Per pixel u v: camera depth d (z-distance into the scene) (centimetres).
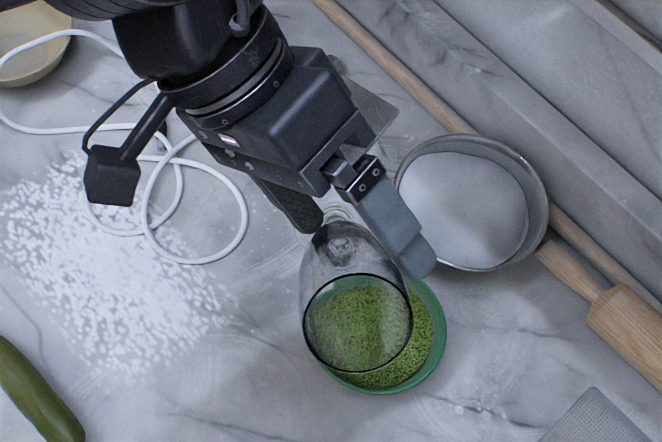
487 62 92.3
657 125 80.7
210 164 93.4
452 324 86.8
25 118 94.0
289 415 80.8
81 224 88.4
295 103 39.0
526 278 90.1
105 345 82.4
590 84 84.6
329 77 39.5
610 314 83.2
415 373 80.7
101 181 40.7
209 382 81.6
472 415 82.4
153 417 79.5
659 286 87.8
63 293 84.6
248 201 91.6
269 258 88.5
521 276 90.2
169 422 79.4
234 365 82.6
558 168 89.6
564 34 83.4
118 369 81.4
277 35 40.6
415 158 90.4
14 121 93.7
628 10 75.4
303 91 39.2
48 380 80.3
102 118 40.6
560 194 91.9
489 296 88.7
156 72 39.9
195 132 47.1
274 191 52.0
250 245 89.0
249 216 90.7
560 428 81.7
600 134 87.6
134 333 83.3
